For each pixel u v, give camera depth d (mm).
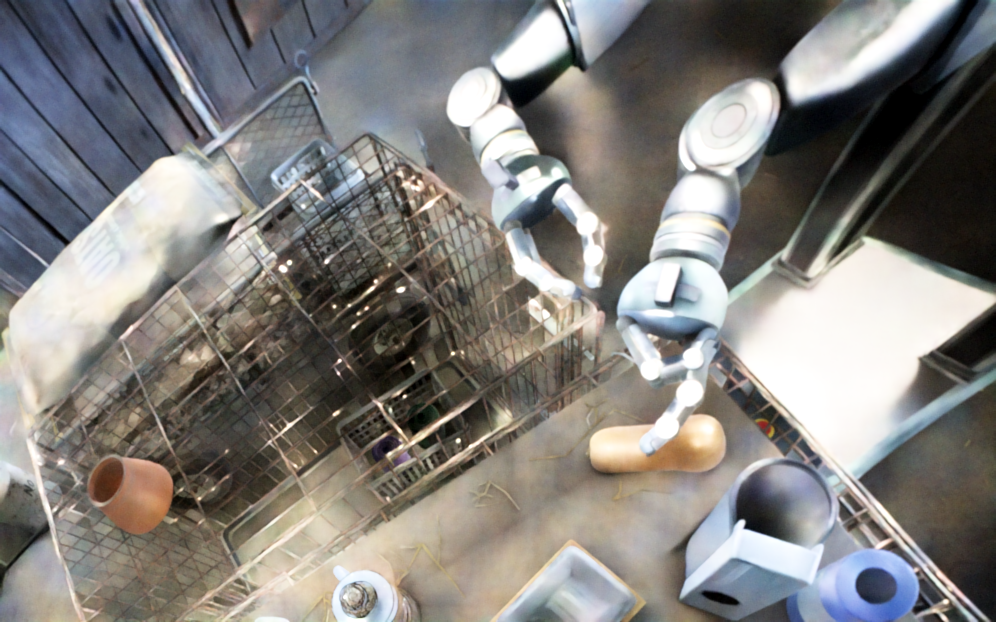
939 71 298
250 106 2087
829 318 874
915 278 826
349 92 1864
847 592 349
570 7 398
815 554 307
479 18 1661
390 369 1405
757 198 1185
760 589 357
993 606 890
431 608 588
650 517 508
